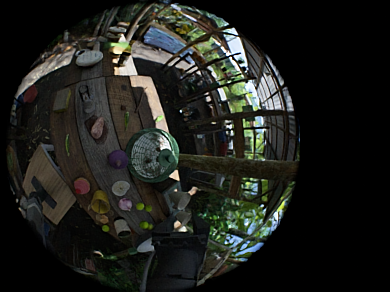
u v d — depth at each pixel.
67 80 0.216
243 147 0.763
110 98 0.290
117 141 0.316
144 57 1.241
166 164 0.304
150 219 0.398
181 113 1.775
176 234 0.076
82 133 0.242
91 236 0.703
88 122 0.252
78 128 0.232
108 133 0.297
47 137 0.527
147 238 0.299
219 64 0.585
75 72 0.231
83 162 0.246
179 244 0.060
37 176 0.118
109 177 0.298
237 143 0.842
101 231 0.848
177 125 1.690
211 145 2.710
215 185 1.365
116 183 0.301
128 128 0.338
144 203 0.380
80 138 0.239
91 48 0.214
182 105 1.806
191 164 0.425
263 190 0.804
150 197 0.396
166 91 1.553
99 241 0.755
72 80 0.238
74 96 0.205
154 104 0.400
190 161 0.431
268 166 0.091
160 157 0.289
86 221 0.749
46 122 0.491
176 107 1.693
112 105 0.297
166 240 0.069
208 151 2.553
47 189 0.150
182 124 1.646
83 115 0.239
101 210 0.219
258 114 0.416
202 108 2.390
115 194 0.307
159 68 1.432
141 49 1.174
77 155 0.233
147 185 0.387
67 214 0.581
